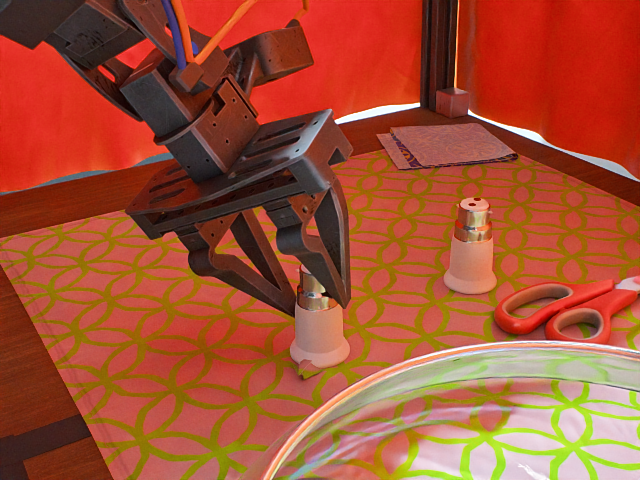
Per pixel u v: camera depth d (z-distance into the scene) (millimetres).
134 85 445
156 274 645
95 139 834
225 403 499
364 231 704
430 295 605
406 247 675
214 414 489
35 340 567
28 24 411
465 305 592
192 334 567
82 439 474
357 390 324
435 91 978
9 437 477
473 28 951
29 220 743
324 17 912
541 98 894
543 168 820
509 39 902
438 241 683
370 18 958
